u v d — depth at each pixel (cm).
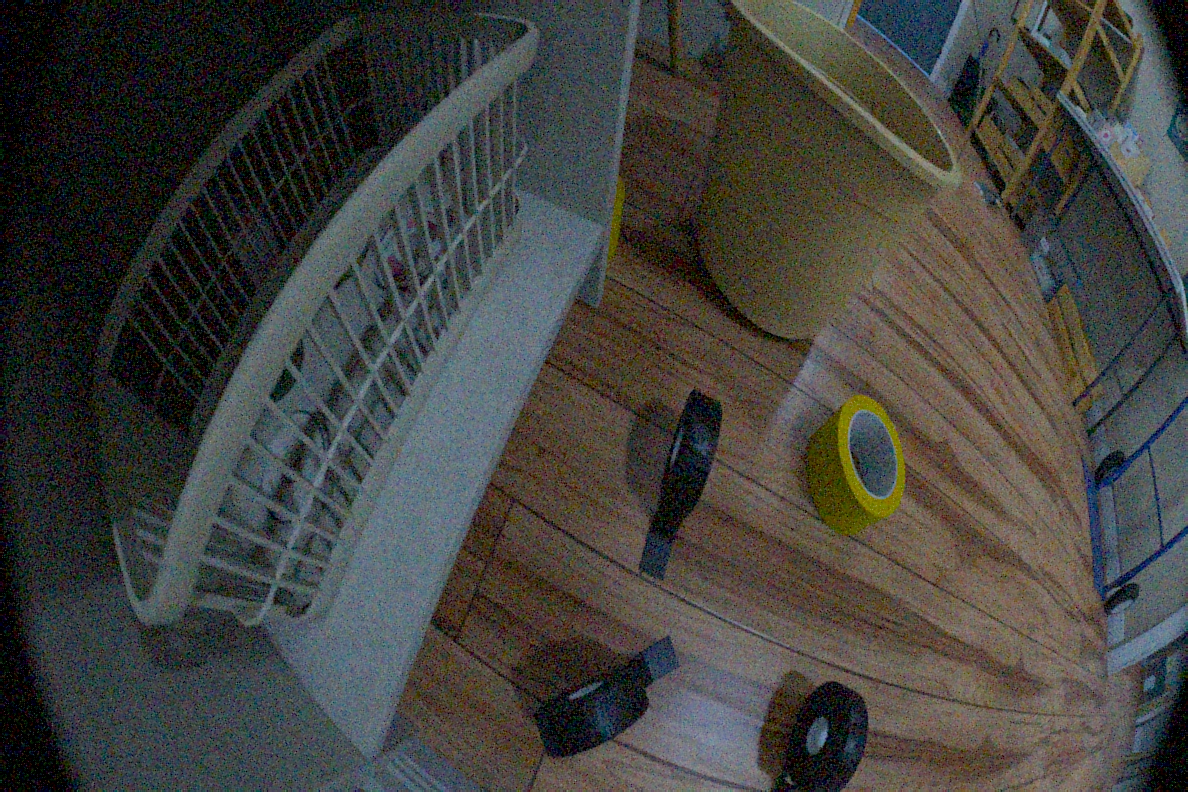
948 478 39.3
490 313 28.4
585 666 28.1
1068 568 34.1
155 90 12.8
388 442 20.5
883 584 32.8
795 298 35.9
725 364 41.2
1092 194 53.6
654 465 35.7
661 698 27.6
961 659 28.7
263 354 9.2
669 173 53.8
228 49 22.5
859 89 34.6
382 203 13.3
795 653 29.7
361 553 20.2
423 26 21.5
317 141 25.0
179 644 7.2
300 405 22.8
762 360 42.2
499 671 27.0
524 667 27.4
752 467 36.8
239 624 14.0
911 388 44.5
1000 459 42.5
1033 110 78.9
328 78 23.0
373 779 15.3
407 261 17.0
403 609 19.5
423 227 17.1
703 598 31.3
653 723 26.7
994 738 22.7
